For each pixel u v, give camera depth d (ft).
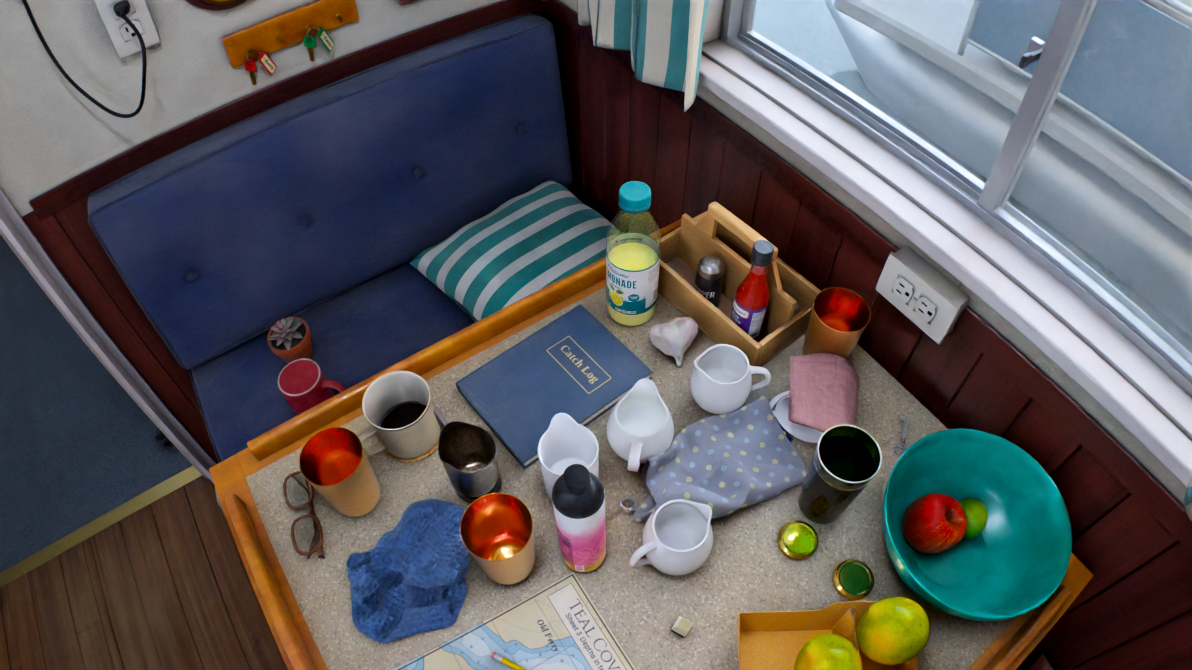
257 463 2.948
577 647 2.490
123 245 3.508
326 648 2.460
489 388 3.133
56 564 4.930
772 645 2.457
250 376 4.275
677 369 3.266
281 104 3.882
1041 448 2.686
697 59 2.978
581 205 4.722
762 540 2.748
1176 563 2.243
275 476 2.911
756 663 2.410
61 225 3.466
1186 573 2.212
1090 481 2.511
